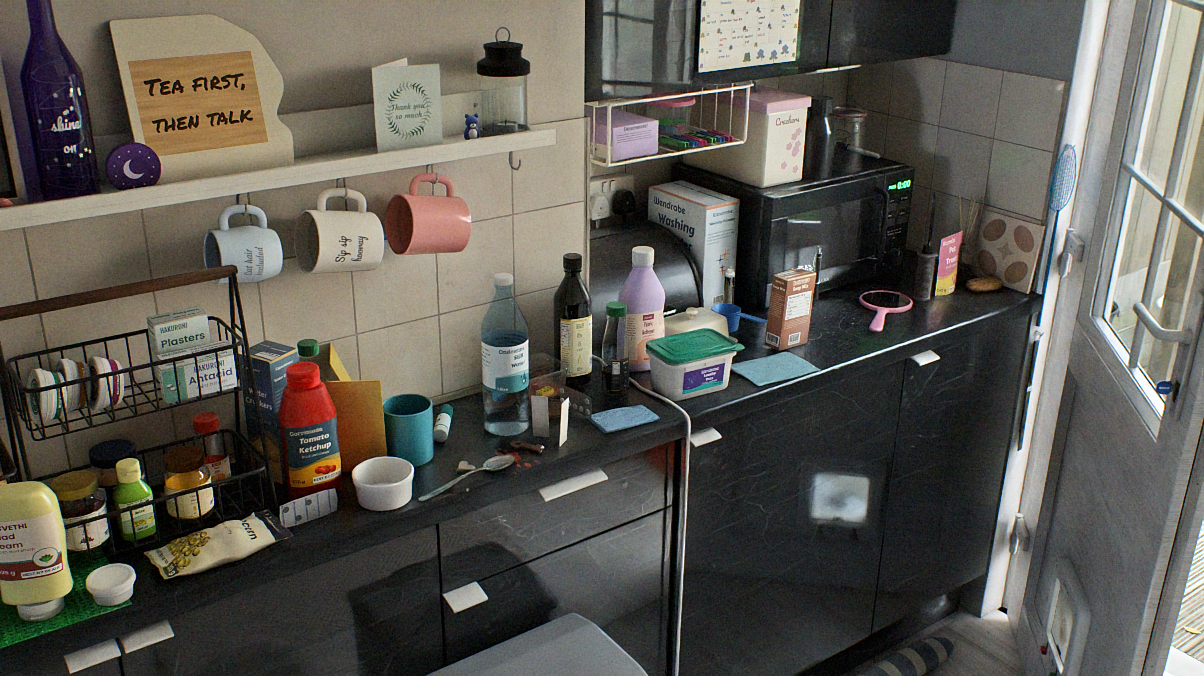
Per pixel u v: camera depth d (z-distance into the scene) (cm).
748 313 245.2
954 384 251.2
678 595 217.5
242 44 161.9
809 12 232.6
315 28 169.3
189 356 153.9
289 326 181.7
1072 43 239.6
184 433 176.9
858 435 235.7
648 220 249.3
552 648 186.2
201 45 158.7
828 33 237.8
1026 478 284.9
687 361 201.5
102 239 160.1
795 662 249.3
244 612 160.7
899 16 249.1
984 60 257.7
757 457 218.2
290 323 181.6
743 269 247.0
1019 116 252.8
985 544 283.3
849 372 223.6
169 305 168.9
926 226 280.5
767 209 236.7
